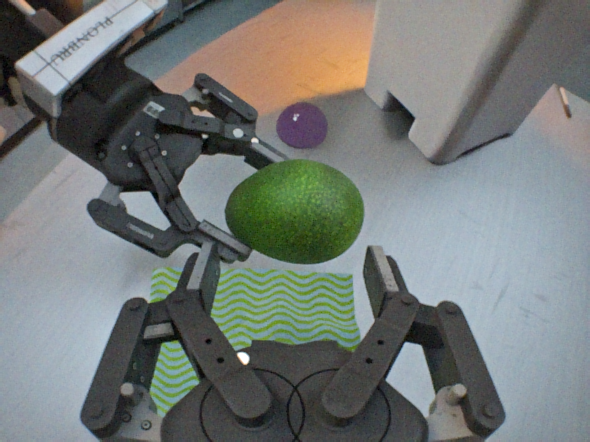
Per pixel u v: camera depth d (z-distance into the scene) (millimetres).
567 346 323
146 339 122
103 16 130
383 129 482
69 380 267
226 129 222
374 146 462
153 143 191
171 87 502
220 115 244
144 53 2097
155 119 205
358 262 366
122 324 110
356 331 314
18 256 328
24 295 304
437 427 87
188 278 143
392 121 494
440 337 125
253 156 234
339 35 629
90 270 332
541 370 307
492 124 417
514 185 452
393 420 85
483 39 280
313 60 566
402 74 423
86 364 279
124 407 87
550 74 369
